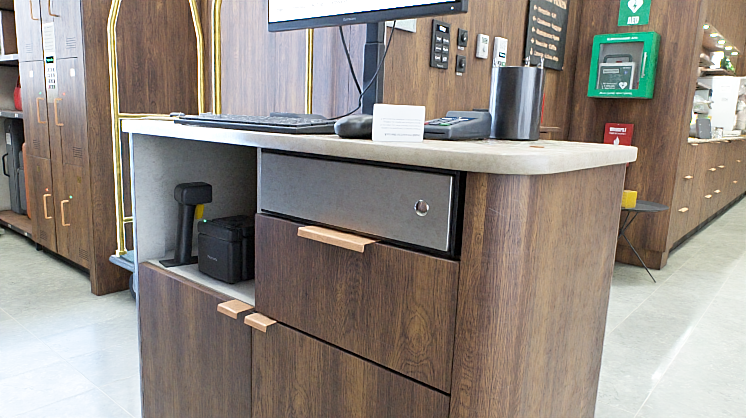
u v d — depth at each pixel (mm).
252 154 1549
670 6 3544
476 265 680
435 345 731
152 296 1252
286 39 2589
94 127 2672
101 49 2643
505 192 657
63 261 3393
